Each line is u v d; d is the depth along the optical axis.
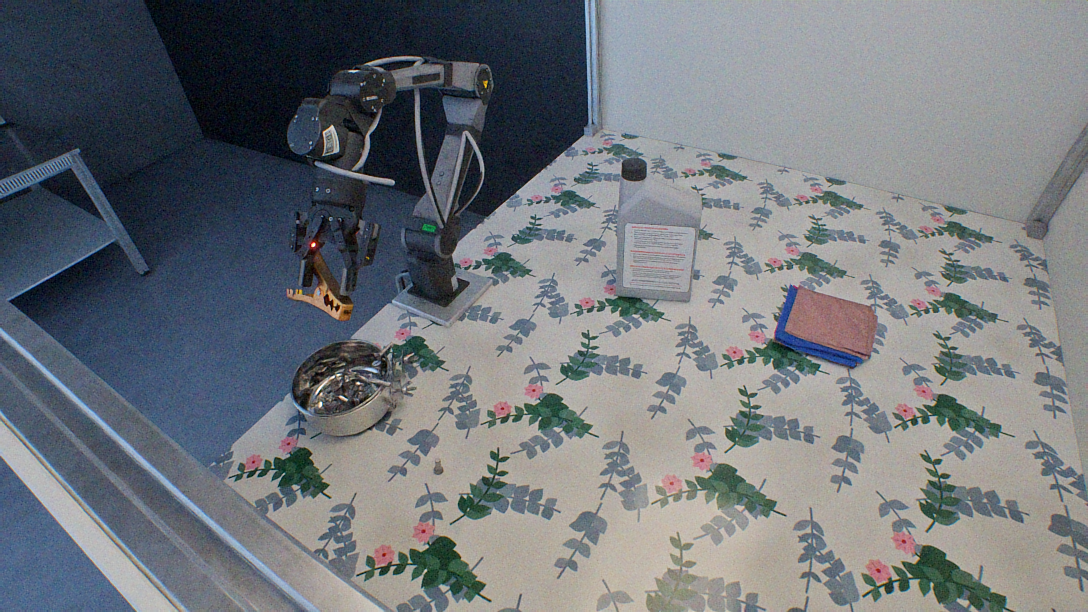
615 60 1.442
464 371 0.939
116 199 3.394
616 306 1.030
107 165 3.534
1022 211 1.119
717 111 1.379
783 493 0.724
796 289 1.008
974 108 1.059
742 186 1.312
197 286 2.578
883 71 1.113
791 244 1.130
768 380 0.871
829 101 1.214
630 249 0.969
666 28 1.317
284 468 0.816
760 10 1.175
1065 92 0.968
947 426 0.772
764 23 1.188
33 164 2.152
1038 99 0.994
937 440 0.756
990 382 0.823
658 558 0.676
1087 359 0.775
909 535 0.659
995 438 0.748
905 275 1.031
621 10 1.347
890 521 0.676
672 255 0.958
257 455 0.836
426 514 0.747
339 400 0.893
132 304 2.517
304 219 0.778
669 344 0.948
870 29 1.079
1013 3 0.934
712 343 0.942
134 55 3.451
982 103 1.046
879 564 0.637
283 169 3.443
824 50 1.154
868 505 0.696
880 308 0.969
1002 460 0.721
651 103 1.465
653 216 0.915
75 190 3.417
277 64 3.004
